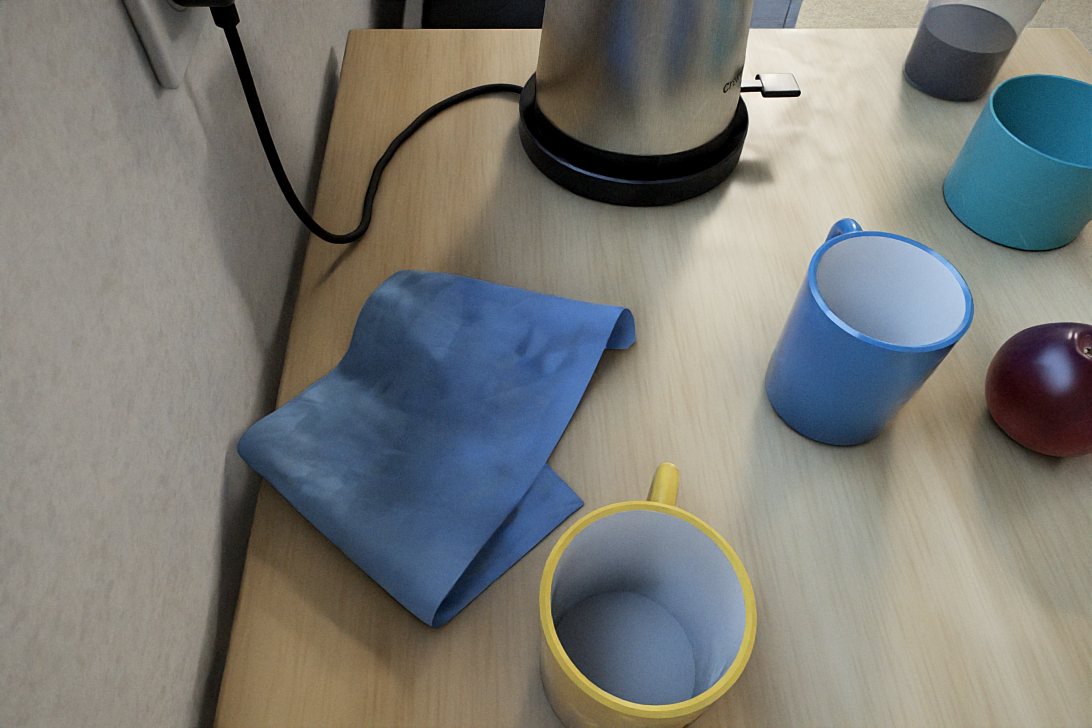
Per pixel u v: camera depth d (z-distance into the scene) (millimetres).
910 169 572
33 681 235
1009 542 395
